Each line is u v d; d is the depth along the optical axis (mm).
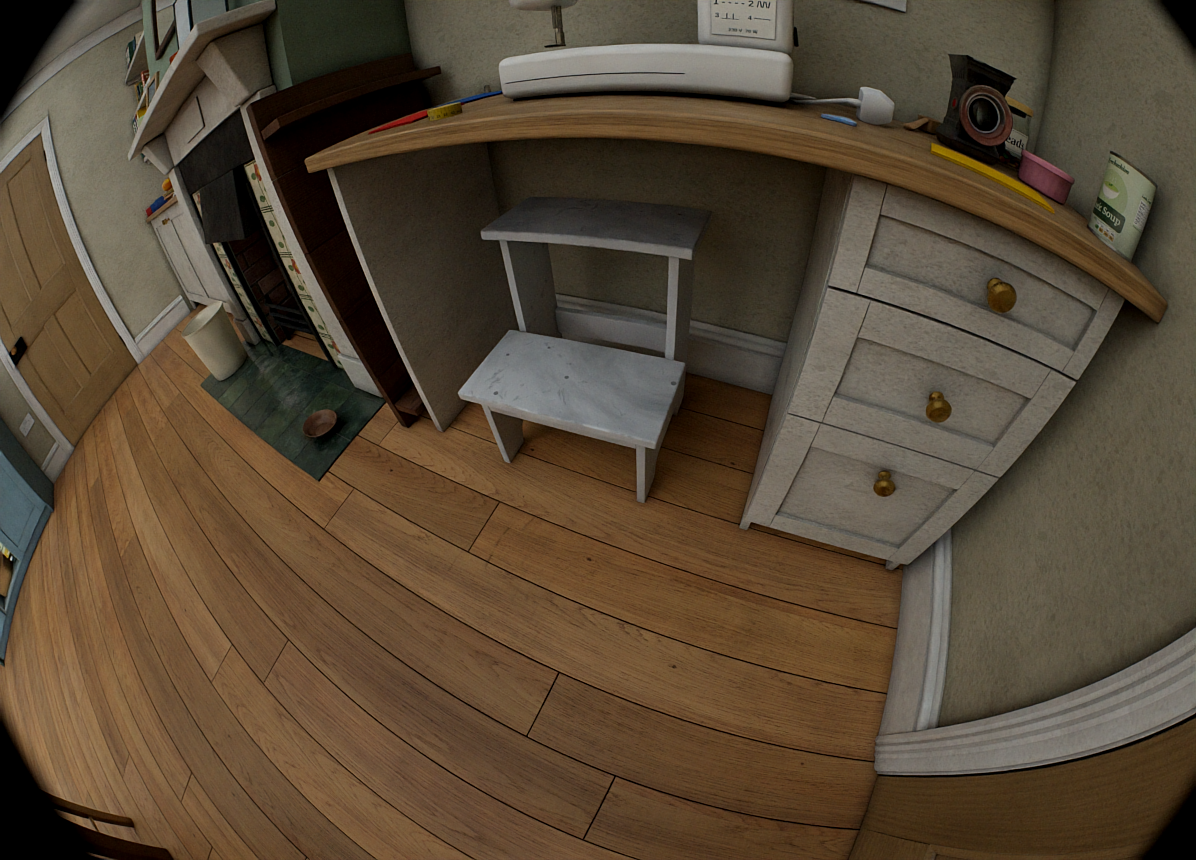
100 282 1102
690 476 937
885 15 378
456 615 737
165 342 1691
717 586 764
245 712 526
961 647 443
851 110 489
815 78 530
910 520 600
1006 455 418
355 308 826
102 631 506
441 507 904
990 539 477
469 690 638
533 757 559
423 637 703
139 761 290
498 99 547
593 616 737
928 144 343
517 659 682
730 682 638
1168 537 128
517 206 792
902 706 503
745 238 833
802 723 569
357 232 632
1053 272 250
